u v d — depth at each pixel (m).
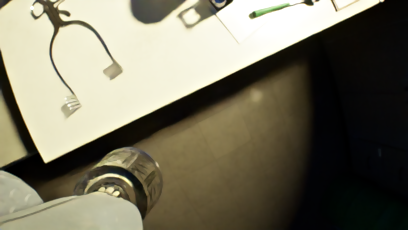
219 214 1.184
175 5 0.220
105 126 0.209
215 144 1.164
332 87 1.328
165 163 1.115
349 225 0.984
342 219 1.068
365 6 0.284
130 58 0.213
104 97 0.208
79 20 0.197
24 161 0.948
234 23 0.232
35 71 0.191
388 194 0.896
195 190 1.150
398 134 0.774
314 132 1.302
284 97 1.242
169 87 0.221
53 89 0.196
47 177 0.980
